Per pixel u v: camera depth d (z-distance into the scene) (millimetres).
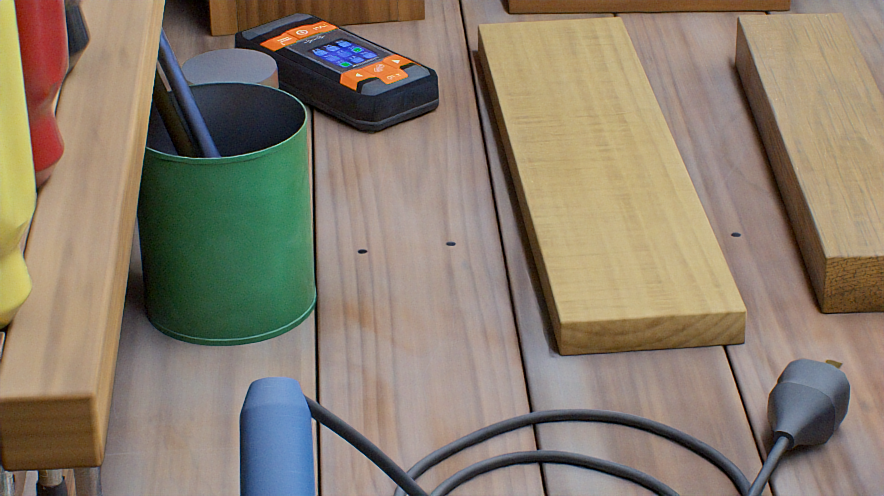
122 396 1016
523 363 1040
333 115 1271
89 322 445
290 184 1034
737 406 999
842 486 943
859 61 1255
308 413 701
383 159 1228
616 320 1034
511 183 1199
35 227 481
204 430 990
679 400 1005
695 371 1026
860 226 1081
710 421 989
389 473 730
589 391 1013
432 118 1274
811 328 1059
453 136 1252
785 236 1141
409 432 986
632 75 1275
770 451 967
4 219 425
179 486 952
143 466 966
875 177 1127
